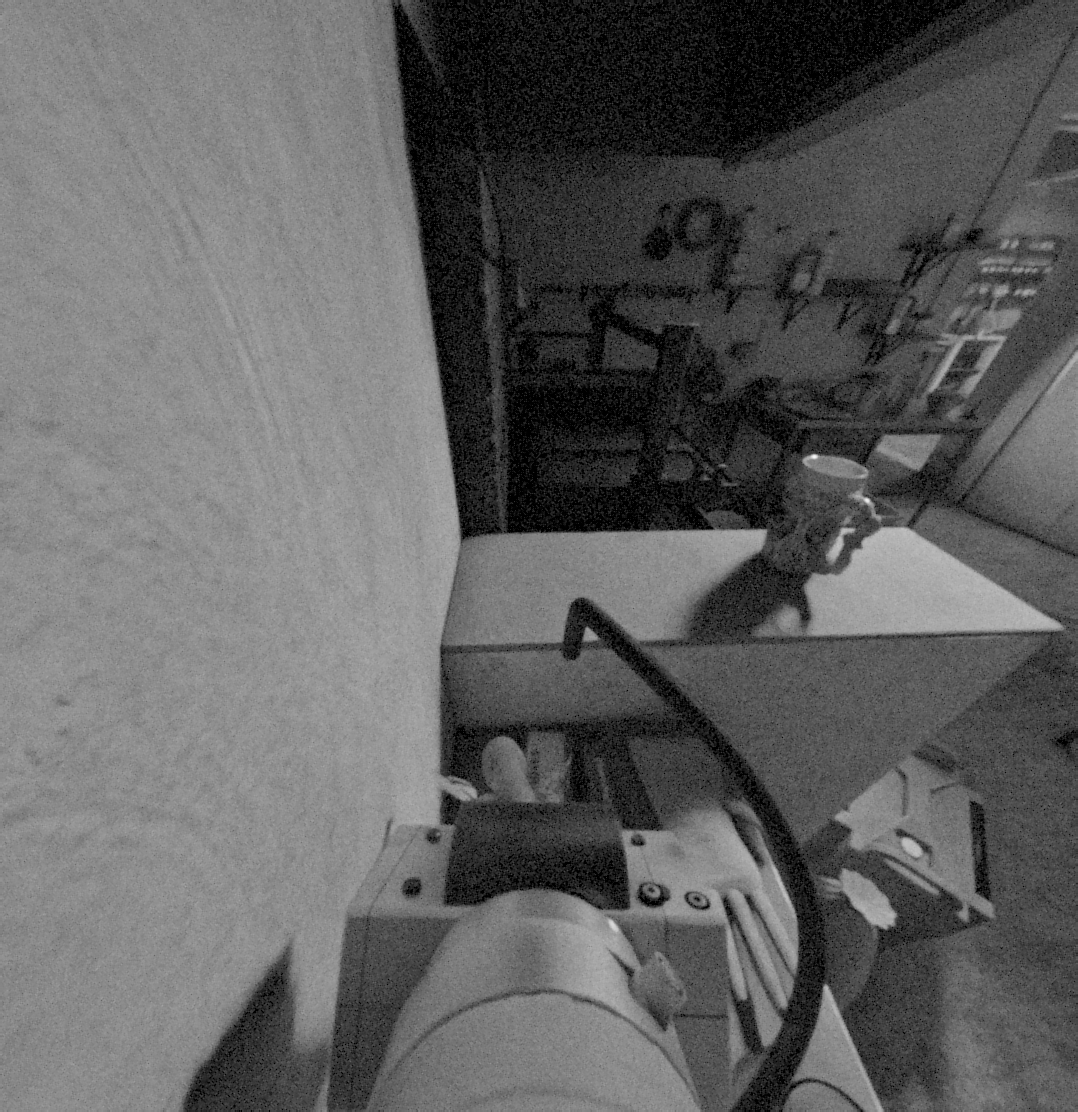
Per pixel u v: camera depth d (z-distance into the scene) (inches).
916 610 18.76
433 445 16.17
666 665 18.05
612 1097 2.63
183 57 4.29
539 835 5.22
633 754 18.71
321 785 6.79
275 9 6.00
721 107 49.46
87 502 3.24
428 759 14.28
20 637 2.79
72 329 3.16
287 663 5.90
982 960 38.18
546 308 80.79
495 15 44.24
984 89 65.26
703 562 21.71
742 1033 12.23
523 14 44.30
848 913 27.09
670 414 28.90
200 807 4.28
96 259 3.35
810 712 21.27
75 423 3.16
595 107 48.89
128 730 3.53
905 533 24.62
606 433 47.11
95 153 3.36
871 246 77.40
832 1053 11.94
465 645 16.54
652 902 4.82
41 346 2.95
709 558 22.04
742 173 69.98
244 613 5.02
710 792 17.43
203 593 4.39
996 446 108.21
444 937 4.54
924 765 37.84
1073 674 66.83
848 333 86.68
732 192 71.45
